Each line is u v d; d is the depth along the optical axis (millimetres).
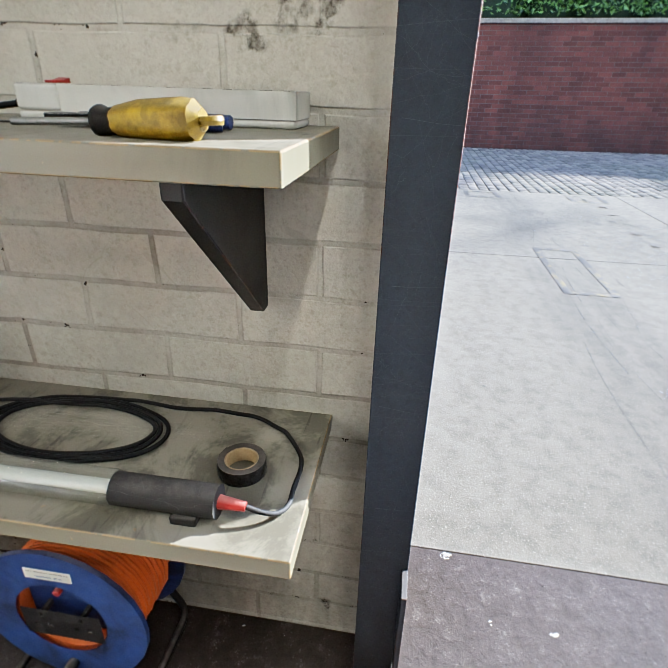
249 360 710
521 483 1312
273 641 924
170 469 615
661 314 2358
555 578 1059
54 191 644
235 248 517
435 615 977
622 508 1243
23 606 774
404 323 551
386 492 662
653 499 1274
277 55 534
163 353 728
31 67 581
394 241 513
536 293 2570
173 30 540
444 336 2091
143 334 719
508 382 1770
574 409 1628
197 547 512
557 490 1293
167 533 527
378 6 500
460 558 1097
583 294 2567
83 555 750
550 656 913
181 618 946
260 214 592
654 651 927
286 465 626
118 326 720
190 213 409
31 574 735
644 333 2164
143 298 693
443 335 2100
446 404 1635
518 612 987
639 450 1448
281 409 735
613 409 1634
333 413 727
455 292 2556
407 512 672
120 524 537
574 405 1649
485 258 3095
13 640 822
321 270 633
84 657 810
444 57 435
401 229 506
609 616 986
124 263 674
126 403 731
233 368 720
